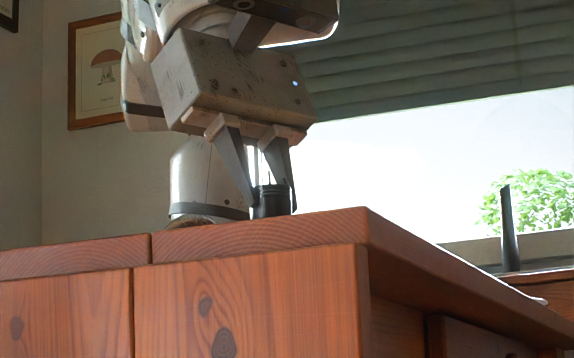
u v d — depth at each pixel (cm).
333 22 103.2
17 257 91.2
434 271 97.0
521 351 162.0
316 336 77.7
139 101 171.4
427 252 95.5
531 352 181.0
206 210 166.9
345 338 76.9
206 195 167.4
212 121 98.8
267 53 105.5
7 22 306.6
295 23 102.5
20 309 86.7
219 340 80.2
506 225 269.8
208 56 99.8
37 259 90.5
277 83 103.5
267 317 79.2
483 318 134.4
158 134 306.1
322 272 78.3
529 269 278.7
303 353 77.8
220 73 99.3
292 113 102.2
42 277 86.6
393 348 110.5
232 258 81.0
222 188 167.9
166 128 175.3
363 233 81.0
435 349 121.9
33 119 316.9
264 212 95.3
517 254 268.2
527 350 177.9
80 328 84.5
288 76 105.2
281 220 83.4
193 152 169.1
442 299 114.1
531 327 149.3
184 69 98.3
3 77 305.3
